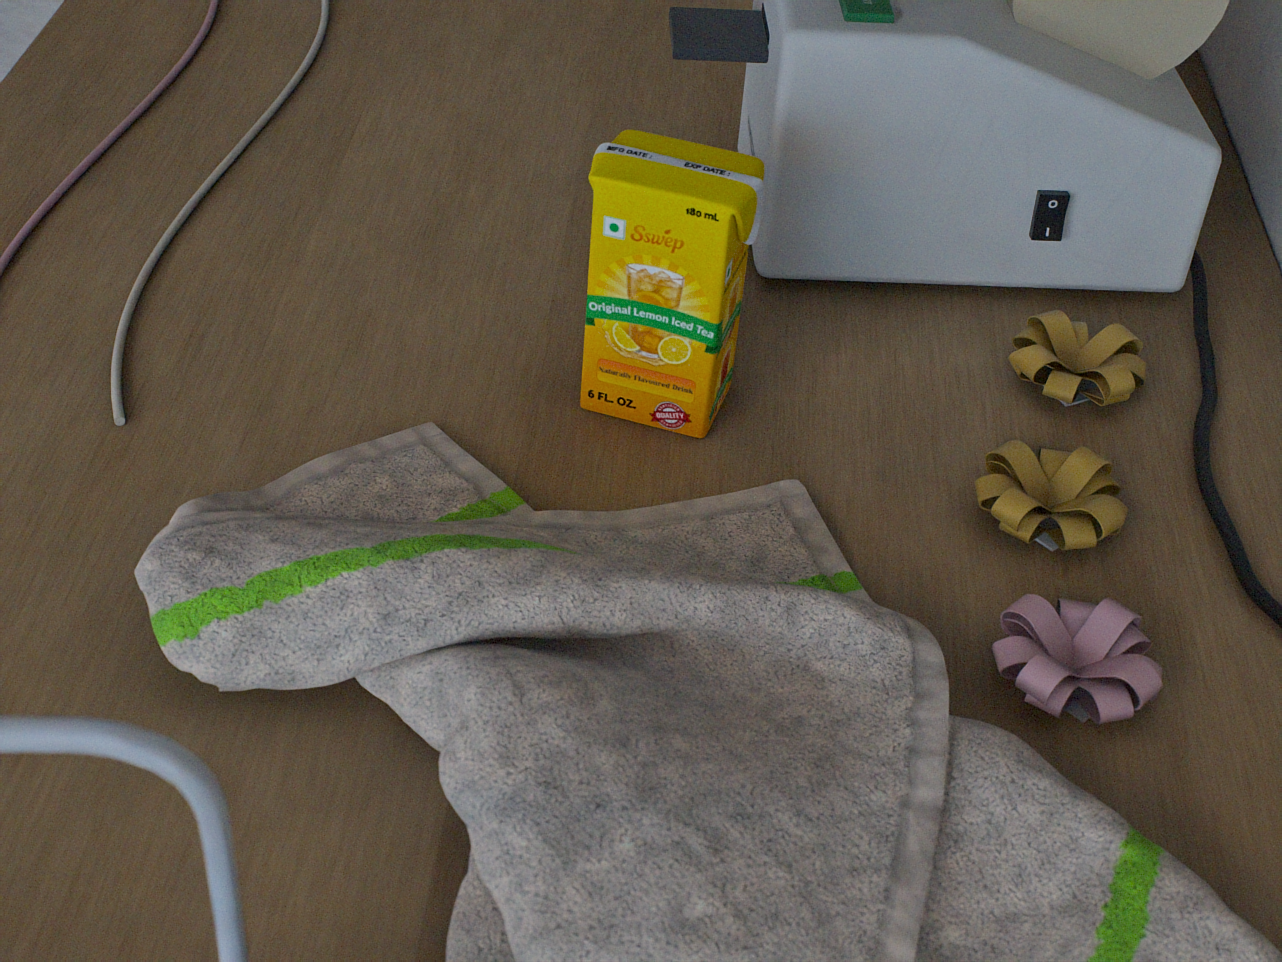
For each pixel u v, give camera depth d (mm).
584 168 843
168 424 675
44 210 780
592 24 964
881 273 766
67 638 585
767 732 541
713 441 686
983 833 524
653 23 969
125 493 642
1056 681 572
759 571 624
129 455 659
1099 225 753
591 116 883
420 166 835
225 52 913
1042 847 521
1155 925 493
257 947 497
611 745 509
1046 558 645
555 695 518
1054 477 665
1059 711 573
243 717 563
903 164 732
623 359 675
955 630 613
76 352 706
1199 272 773
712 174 634
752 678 571
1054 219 745
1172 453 698
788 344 740
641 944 469
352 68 908
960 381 727
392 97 886
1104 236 757
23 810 529
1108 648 594
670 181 630
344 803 538
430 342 726
